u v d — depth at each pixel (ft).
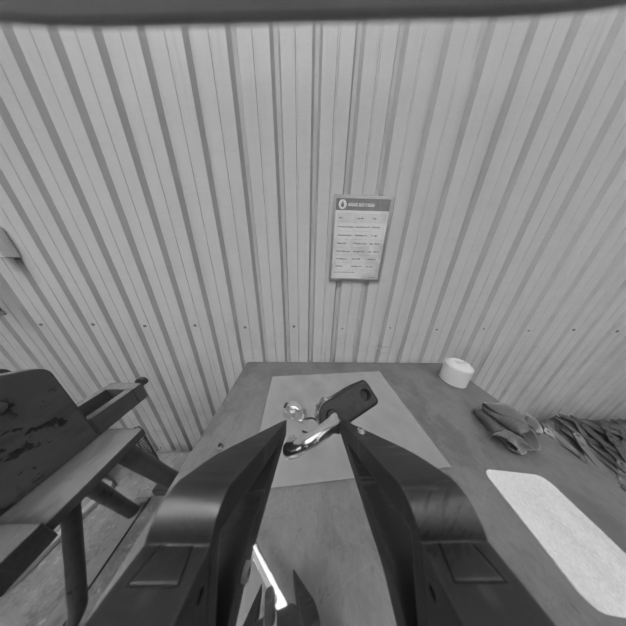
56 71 1.325
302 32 1.272
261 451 0.224
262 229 1.792
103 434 1.402
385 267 1.972
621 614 0.679
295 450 0.266
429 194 1.694
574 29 1.304
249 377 2.060
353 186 1.657
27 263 1.884
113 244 1.824
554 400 2.940
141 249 1.849
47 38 1.260
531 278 2.055
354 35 1.282
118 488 2.763
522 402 2.940
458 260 1.955
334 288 2.060
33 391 1.050
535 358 2.561
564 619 0.672
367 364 2.385
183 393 2.703
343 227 1.772
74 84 1.380
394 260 1.998
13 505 0.985
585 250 1.937
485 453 1.269
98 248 1.837
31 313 2.118
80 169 1.567
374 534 0.200
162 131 1.479
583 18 1.270
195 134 1.487
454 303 2.165
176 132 1.479
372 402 0.422
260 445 0.235
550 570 0.781
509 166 1.617
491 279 2.050
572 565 0.790
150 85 1.365
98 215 1.715
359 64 1.373
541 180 1.707
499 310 2.217
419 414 1.593
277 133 1.536
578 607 0.697
